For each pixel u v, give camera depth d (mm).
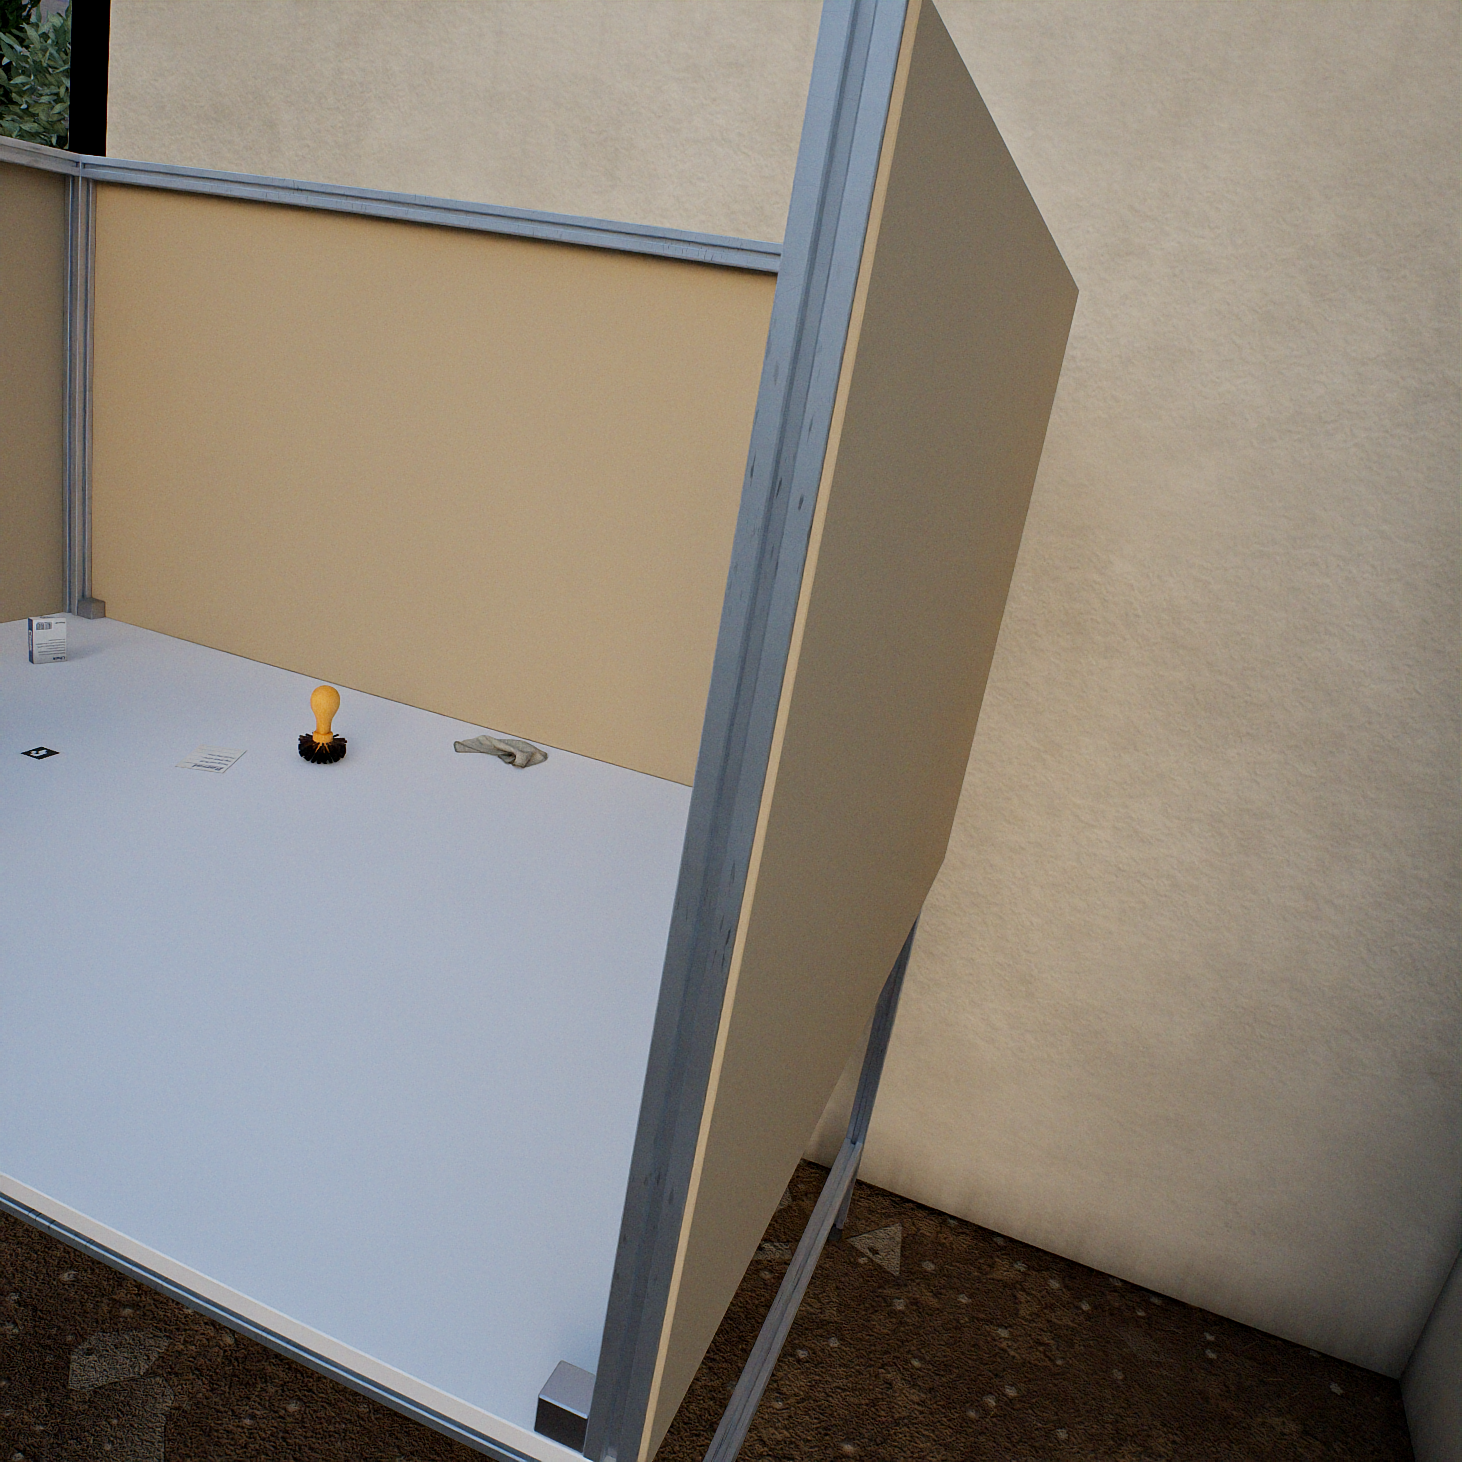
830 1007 1060
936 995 2144
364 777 1858
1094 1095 2076
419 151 2132
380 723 2103
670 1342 746
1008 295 992
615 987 1385
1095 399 1813
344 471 2149
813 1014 971
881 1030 2005
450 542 2107
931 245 653
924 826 1463
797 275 555
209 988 1243
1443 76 1551
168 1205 943
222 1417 1589
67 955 1253
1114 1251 2131
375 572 2177
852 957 1118
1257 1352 2024
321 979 1296
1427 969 1823
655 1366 748
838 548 623
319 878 1517
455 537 2101
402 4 2078
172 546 2329
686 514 1942
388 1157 1044
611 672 2059
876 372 604
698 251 1791
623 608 2022
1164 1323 2060
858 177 535
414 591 2158
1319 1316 2016
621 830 1828
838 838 863
